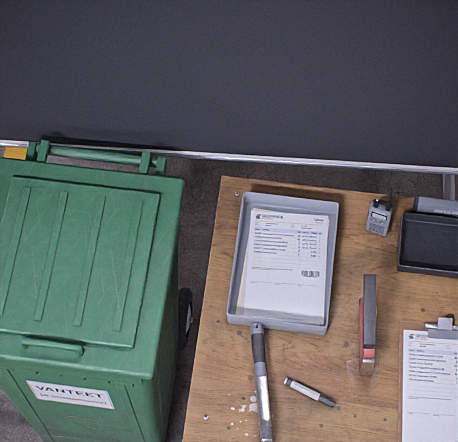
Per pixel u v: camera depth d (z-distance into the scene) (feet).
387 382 9.123
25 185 9.480
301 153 10.025
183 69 9.060
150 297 9.081
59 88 9.440
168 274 9.182
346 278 9.518
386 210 9.338
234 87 9.221
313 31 8.498
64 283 9.093
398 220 9.740
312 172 13.358
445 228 9.688
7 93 9.569
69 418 10.550
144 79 9.225
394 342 9.268
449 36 8.419
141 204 9.369
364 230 9.705
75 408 10.194
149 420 10.252
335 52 8.703
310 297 9.423
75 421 10.620
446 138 9.626
